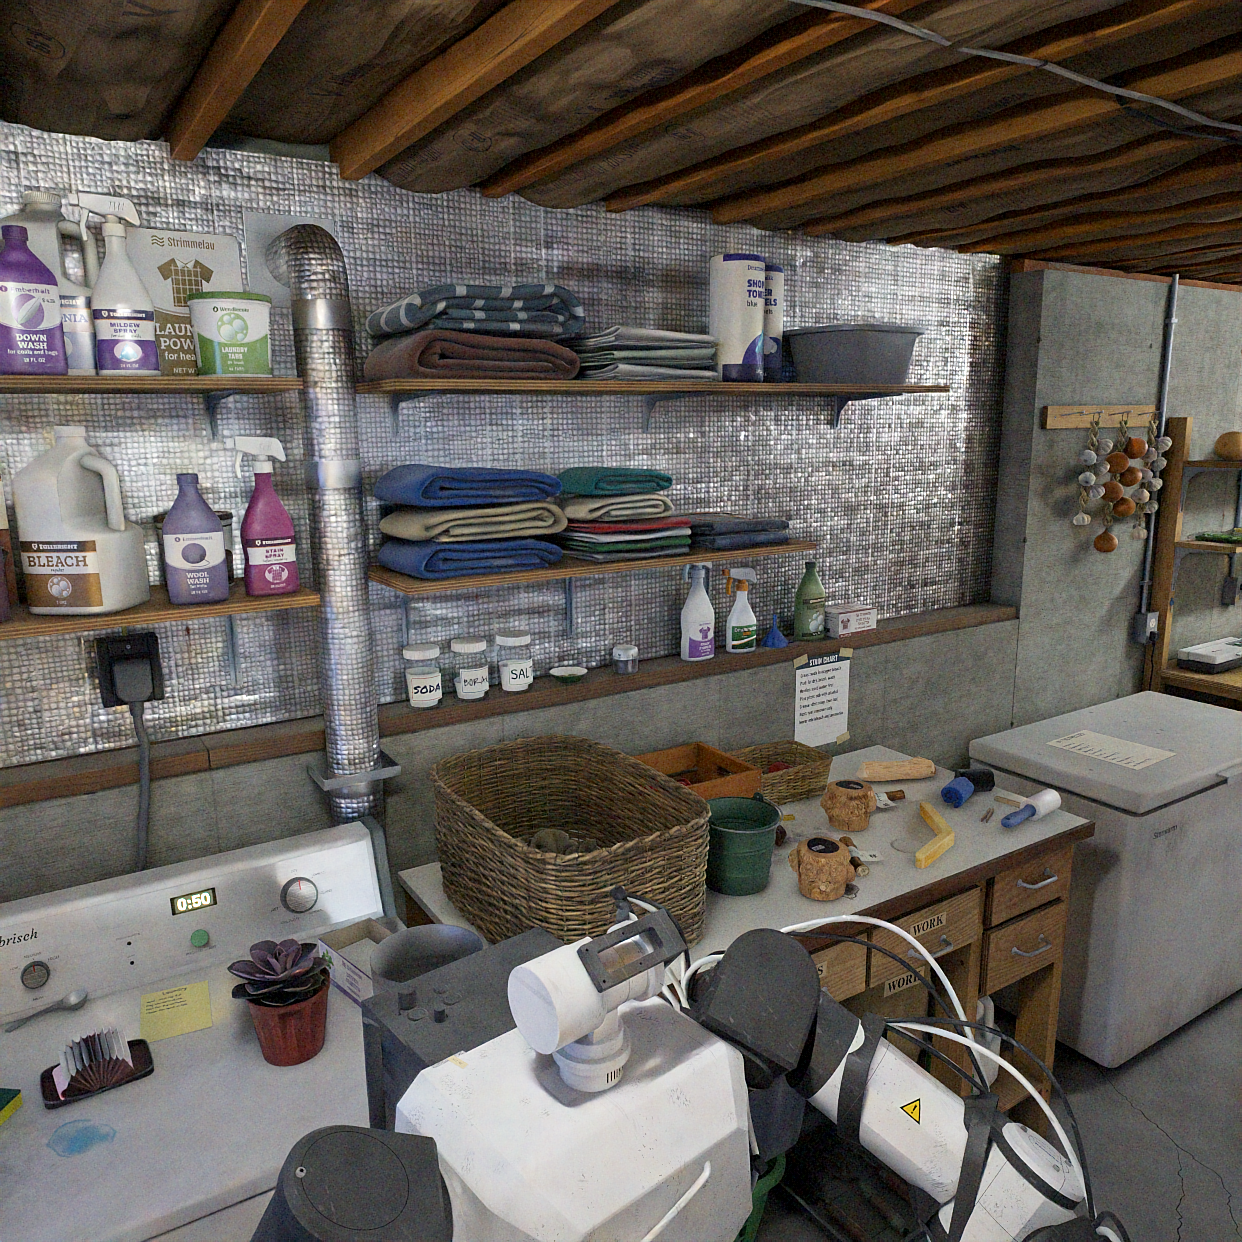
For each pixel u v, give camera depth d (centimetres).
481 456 213.4
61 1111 128.7
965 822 225.4
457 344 178.6
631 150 173.9
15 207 161.1
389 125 163.1
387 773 189.6
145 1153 121.1
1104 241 276.6
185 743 186.9
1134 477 311.8
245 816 187.5
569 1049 74.7
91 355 156.2
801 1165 234.5
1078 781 262.3
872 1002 205.0
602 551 201.3
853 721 275.7
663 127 163.5
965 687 300.6
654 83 135.6
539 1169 67.8
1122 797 252.0
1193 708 319.8
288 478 192.1
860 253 262.4
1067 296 295.5
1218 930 285.4
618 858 157.8
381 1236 61.6
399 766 190.7
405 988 85.6
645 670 236.9
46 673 175.1
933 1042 226.1
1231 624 385.5
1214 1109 254.8
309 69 146.9
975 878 202.5
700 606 242.9
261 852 172.0
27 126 160.1
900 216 235.0
